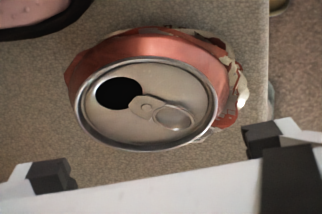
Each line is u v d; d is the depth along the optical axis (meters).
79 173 0.313
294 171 0.104
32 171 0.167
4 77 0.282
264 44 0.265
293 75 1.278
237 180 0.116
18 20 0.231
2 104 0.291
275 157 0.119
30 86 0.284
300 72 1.273
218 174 0.120
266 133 0.162
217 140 0.295
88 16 0.262
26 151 0.307
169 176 0.125
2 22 0.232
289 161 0.113
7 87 0.286
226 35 0.263
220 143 0.296
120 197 0.118
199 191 0.114
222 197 0.110
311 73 1.273
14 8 0.230
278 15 1.201
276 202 0.087
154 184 0.121
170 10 0.258
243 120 0.288
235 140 0.295
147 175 0.311
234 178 0.117
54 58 0.275
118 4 0.258
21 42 0.271
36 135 0.301
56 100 0.288
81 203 0.118
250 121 0.288
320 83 1.285
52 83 0.283
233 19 0.258
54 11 0.228
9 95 0.288
